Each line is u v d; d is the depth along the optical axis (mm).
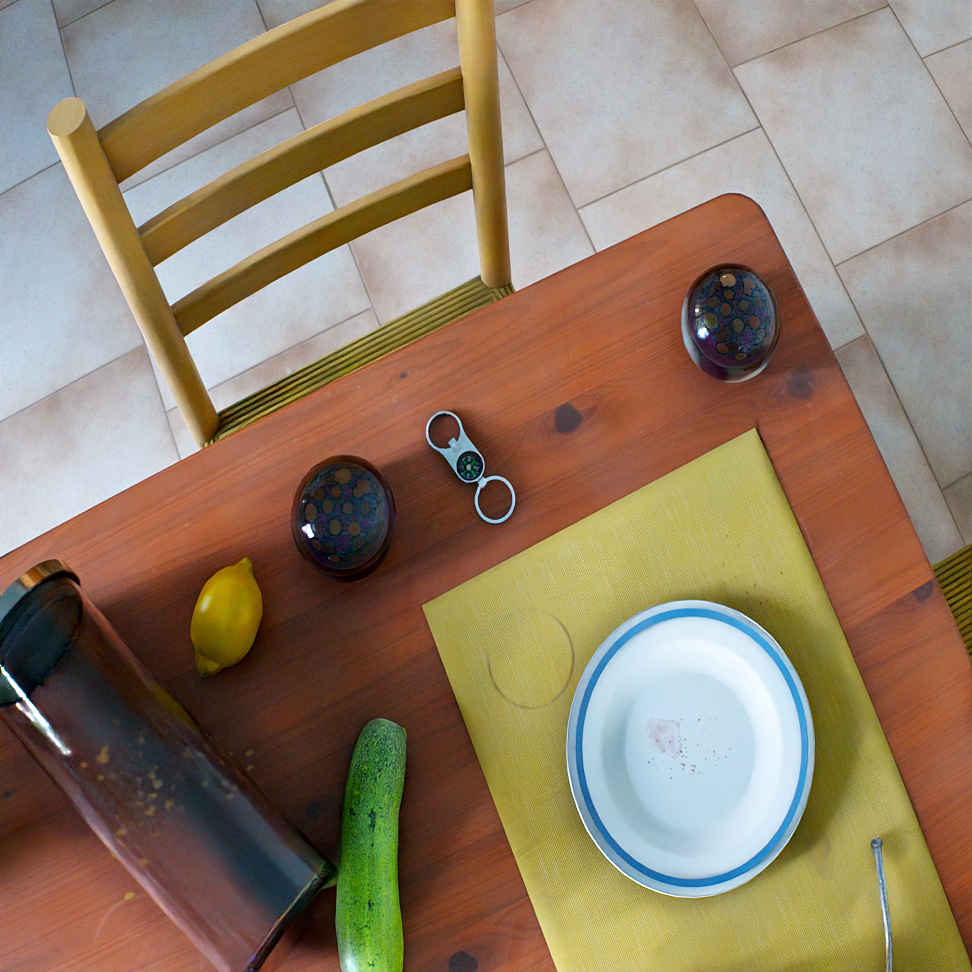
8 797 864
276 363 1768
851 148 1857
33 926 839
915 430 1731
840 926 831
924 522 1693
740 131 1864
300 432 938
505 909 843
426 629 896
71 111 869
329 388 947
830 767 862
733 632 875
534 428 936
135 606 903
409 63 1902
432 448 930
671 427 935
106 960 833
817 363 948
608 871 846
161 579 908
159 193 1848
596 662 870
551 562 906
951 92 1888
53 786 867
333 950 836
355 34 962
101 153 906
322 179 1848
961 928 830
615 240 1814
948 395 1745
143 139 932
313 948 836
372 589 905
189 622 899
